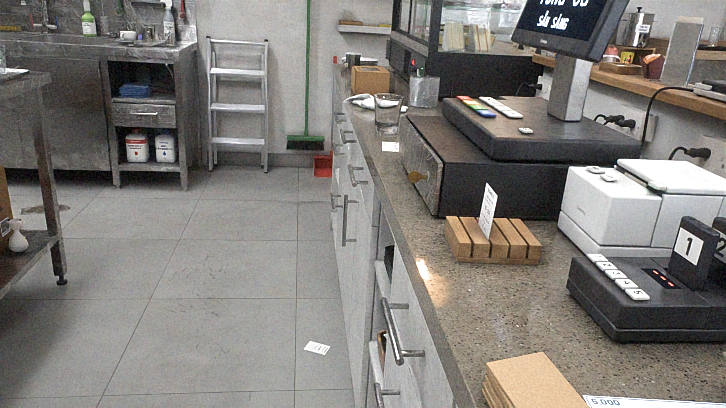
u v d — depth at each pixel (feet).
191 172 12.982
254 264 8.887
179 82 10.970
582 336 2.074
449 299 2.266
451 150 3.179
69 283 8.023
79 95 10.813
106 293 7.826
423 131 3.585
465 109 3.625
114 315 7.331
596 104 5.399
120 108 10.973
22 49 10.440
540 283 2.445
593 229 2.638
